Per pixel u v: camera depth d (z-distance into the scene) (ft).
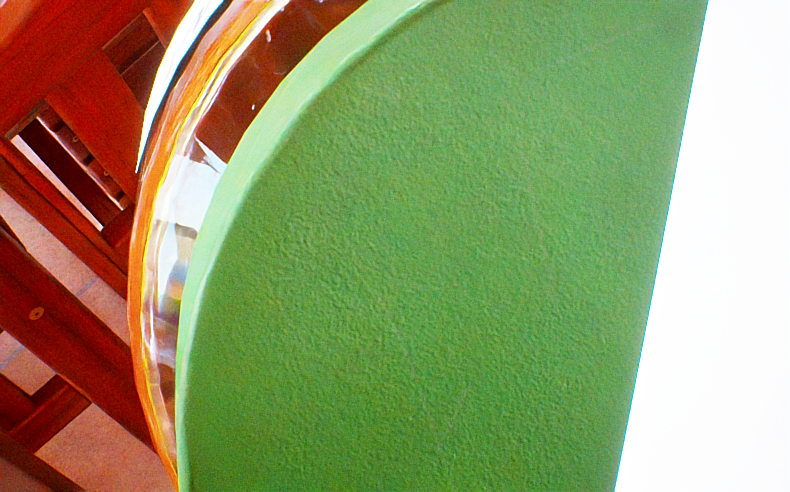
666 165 0.321
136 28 4.551
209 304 0.315
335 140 0.312
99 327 4.718
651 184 0.322
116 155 3.459
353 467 0.327
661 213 0.323
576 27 0.313
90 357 4.783
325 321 0.319
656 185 0.322
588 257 0.323
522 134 0.316
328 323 0.319
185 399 0.320
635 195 0.322
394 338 0.322
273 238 0.314
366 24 0.328
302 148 0.311
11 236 4.419
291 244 0.315
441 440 0.328
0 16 2.749
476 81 0.313
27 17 2.738
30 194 3.248
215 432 0.321
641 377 0.166
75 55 2.958
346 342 0.321
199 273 0.325
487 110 0.314
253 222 0.313
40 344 4.588
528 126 0.316
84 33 2.921
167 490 5.517
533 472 0.332
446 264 0.320
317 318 0.319
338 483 0.327
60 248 6.070
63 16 2.818
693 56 0.317
